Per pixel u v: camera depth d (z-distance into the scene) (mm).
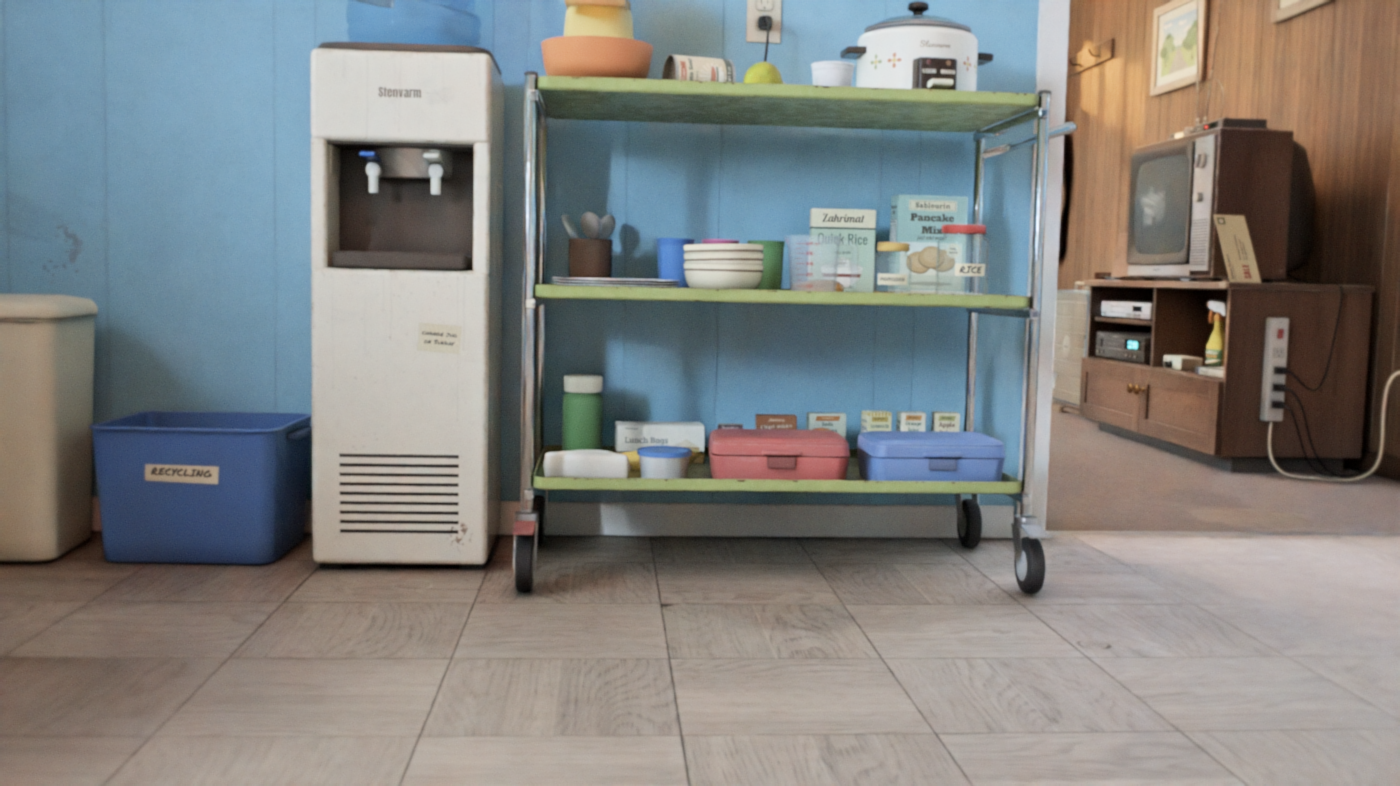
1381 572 2467
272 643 1837
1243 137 3801
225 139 2529
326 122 2212
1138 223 4346
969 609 2124
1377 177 3802
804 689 1690
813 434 2313
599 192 2595
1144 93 5493
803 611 2088
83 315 2469
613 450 2596
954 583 2305
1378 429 3780
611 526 2649
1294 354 3730
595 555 2468
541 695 1641
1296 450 3758
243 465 2285
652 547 2553
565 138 2580
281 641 1849
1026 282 2680
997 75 2635
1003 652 1880
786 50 2597
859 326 2662
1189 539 2754
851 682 1724
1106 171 5907
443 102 2224
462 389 2273
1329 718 1615
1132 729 1562
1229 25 4736
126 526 2292
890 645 1904
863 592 2224
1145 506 3157
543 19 2554
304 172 2546
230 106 2523
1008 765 1437
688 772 1397
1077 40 6297
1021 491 2260
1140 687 1727
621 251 2609
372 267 2240
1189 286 3916
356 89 2211
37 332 2231
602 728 1527
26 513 2265
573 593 2171
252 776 1355
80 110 2502
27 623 1904
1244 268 3750
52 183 2511
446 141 2234
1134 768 1435
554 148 2580
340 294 2241
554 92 2152
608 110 2373
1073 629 2013
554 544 2560
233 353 2569
